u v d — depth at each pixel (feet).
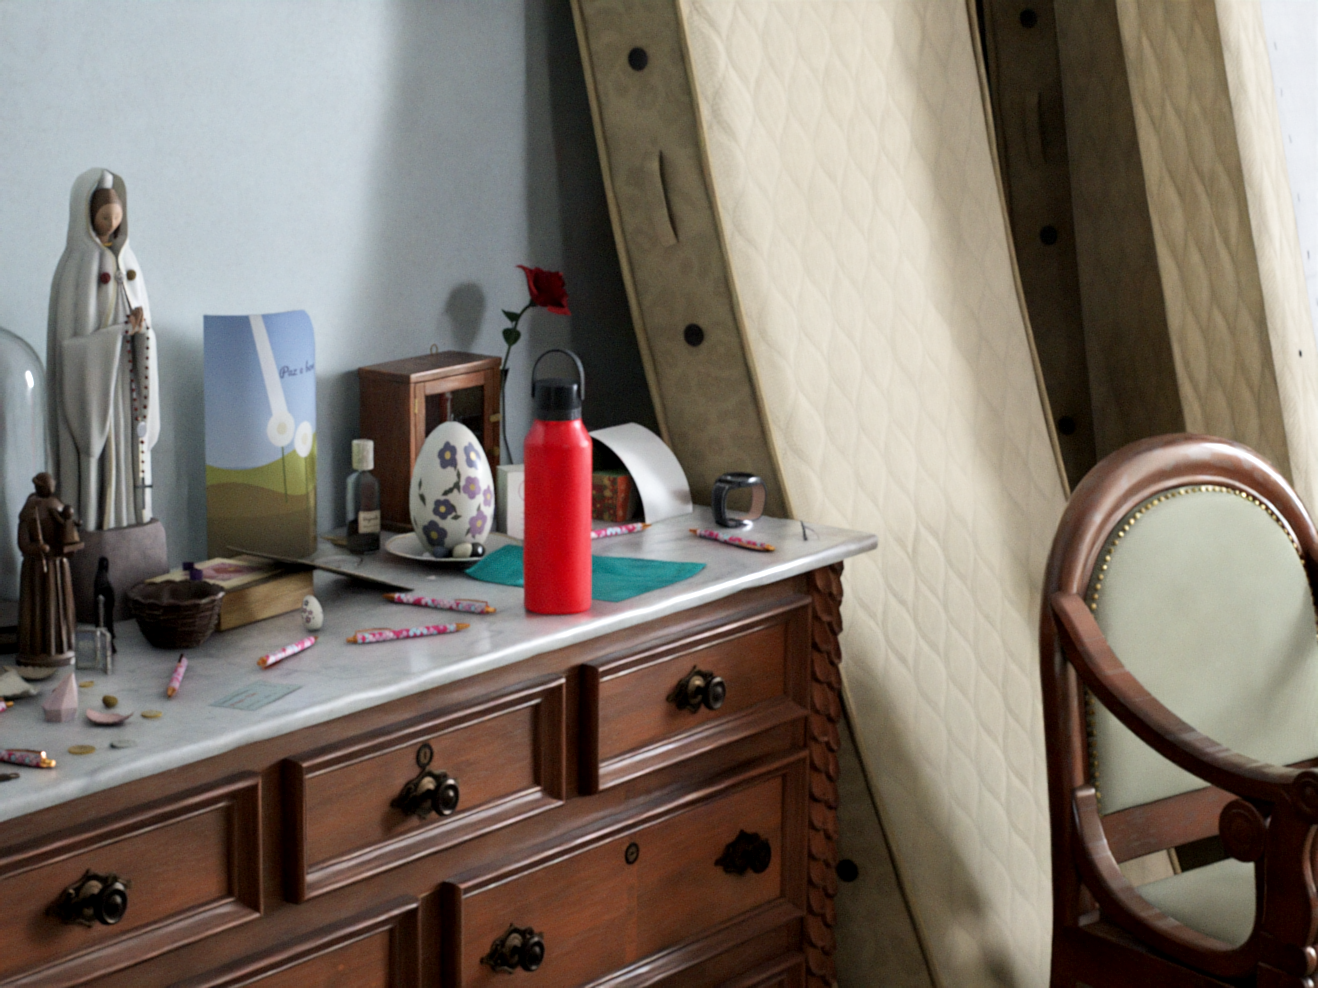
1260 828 12.041
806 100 13.885
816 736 13.100
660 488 13.309
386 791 11.067
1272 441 14.734
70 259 11.427
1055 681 12.836
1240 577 13.413
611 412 14.579
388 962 11.189
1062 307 16.328
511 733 11.576
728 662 12.606
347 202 13.015
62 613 10.950
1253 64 14.694
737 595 12.610
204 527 12.595
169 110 12.169
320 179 12.872
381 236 13.202
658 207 13.471
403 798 11.138
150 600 11.100
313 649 11.213
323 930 10.854
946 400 14.470
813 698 13.071
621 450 13.281
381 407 12.978
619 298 14.521
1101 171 15.818
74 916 9.948
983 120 15.136
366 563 12.500
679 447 13.678
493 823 11.468
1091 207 15.880
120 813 10.032
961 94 14.915
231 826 10.452
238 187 12.511
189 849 10.330
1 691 10.605
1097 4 15.699
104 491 11.567
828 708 13.132
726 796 12.680
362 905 11.051
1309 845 11.895
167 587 11.375
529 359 14.064
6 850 9.666
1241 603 13.411
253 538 12.415
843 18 14.163
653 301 13.624
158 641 11.182
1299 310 14.787
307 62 12.730
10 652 11.116
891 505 13.952
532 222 13.964
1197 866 16.079
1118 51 15.665
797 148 13.801
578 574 11.713
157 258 12.215
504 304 13.882
